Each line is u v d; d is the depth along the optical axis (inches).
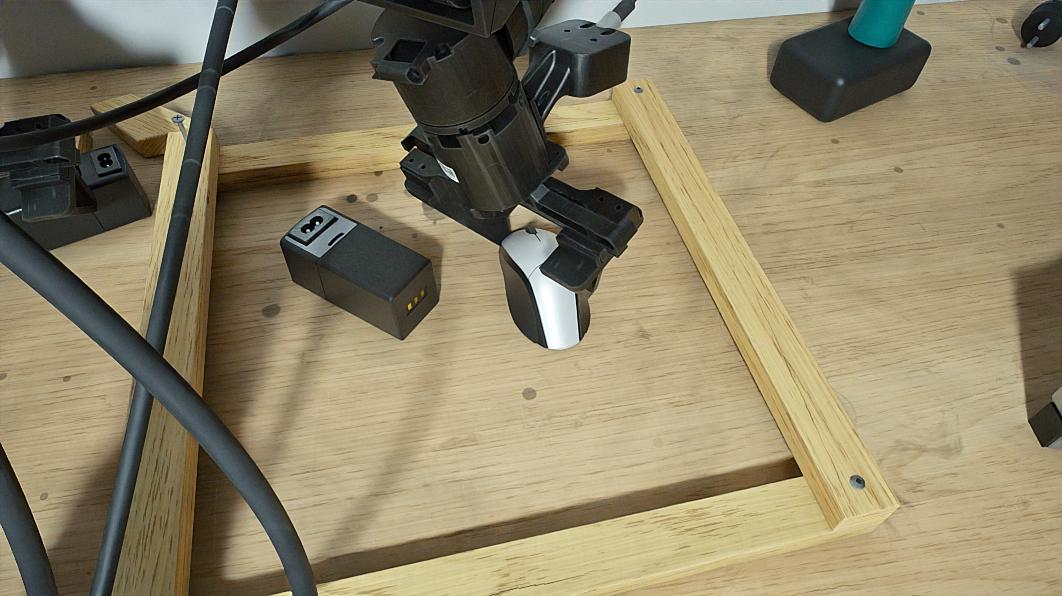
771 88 25.20
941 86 25.59
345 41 25.89
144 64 25.07
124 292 18.43
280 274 18.98
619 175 21.95
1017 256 20.21
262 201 20.75
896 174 22.37
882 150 23.12
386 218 20.45
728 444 16.12
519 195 14.95
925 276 19.61
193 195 8.75
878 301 18.98
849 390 17.14
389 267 17.04
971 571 14.43
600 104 23.10
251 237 19.81
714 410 16.68
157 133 21.49
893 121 24.15
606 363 17.44
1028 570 14.48
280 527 6.07
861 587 14.16
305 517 14.75
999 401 17.07
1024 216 21.29
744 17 28.45
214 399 16.48
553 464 15.68
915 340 18.17
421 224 20.34
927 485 15.61
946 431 16.50
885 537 14.83
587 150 22.68
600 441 16.07
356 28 25.59
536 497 15.17
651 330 18.13
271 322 17.95
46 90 23.89
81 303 4.56
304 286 18.48
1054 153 23.28
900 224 20.91
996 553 14.68
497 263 19.46
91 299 4.61
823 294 19.08
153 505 13.37
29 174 15.58
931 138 23.61
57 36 23.73
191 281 16.90
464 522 14.78
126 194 19.25
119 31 24.01
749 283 17.37
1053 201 21.76
